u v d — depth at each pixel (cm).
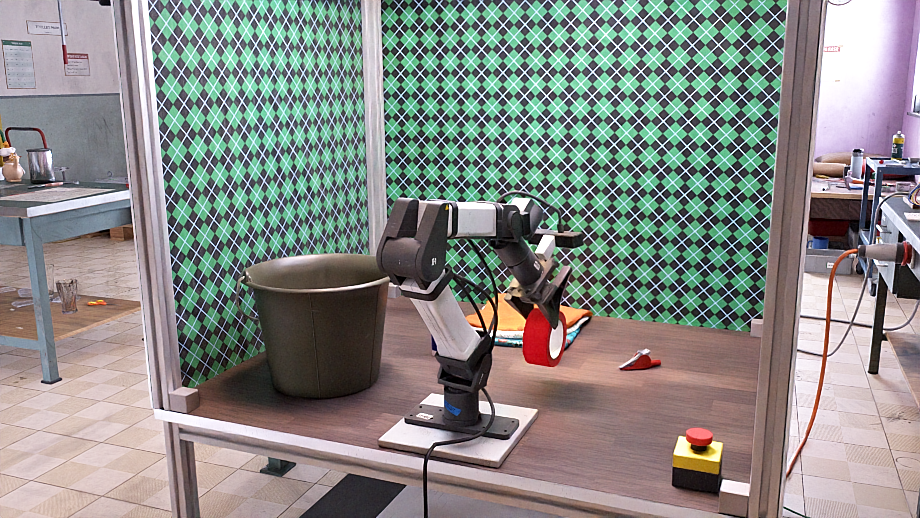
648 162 197.0
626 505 119.7
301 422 145.8
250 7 170.4
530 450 134.4
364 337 156.1
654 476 125.4
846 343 400.8
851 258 535.1
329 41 200.0
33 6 736.6
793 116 101.1
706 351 182.4
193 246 159.6
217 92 162.7
